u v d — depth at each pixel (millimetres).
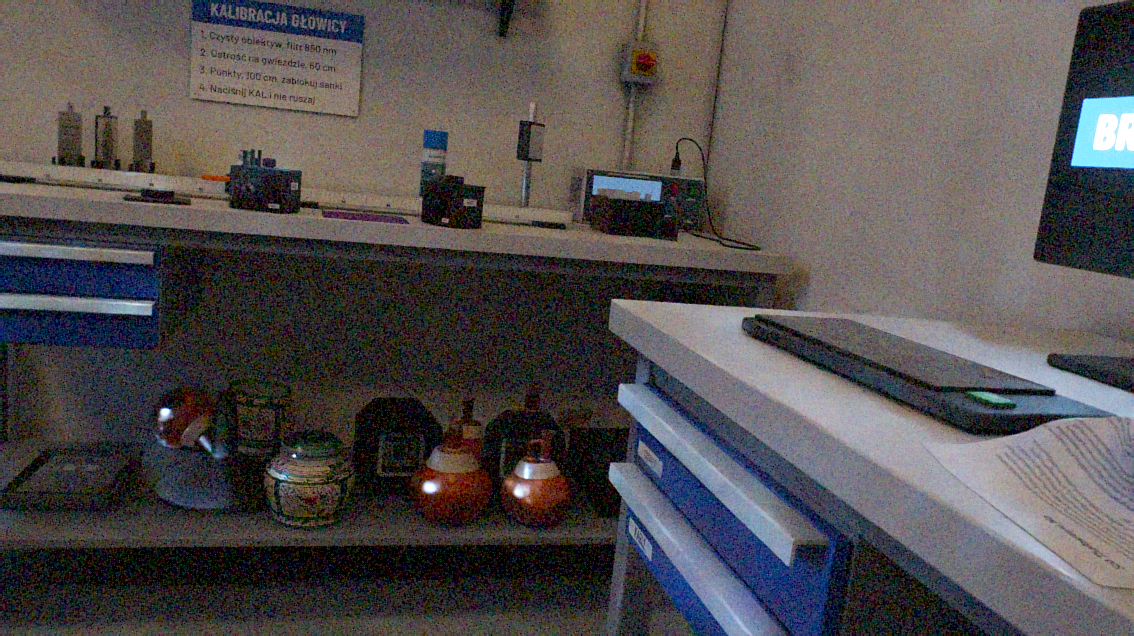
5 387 2335
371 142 2492
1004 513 501
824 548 685
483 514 2195
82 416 2450
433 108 2514
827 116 2069
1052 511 512
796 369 830
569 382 2756
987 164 1548
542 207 2637
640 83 2583
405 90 2488
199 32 2337
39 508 1971
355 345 2584
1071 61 1084
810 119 2144
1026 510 509
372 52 2450
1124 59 1009
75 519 1949
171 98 2357
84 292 1760
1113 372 909
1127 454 504
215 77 2365
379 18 2439
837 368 818
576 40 2571
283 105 2416
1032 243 1438
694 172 2725
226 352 2506
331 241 1862
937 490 530
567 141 2618
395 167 2520
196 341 2482
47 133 2306
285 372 2553
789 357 883
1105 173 1024
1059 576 429
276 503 2002
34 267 1732
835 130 2032
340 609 2103
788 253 2210
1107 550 462
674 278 2052
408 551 2436
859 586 684
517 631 2086
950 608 707
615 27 2590
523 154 2323
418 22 2464
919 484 537
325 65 2422
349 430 2625
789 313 1178
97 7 2281
